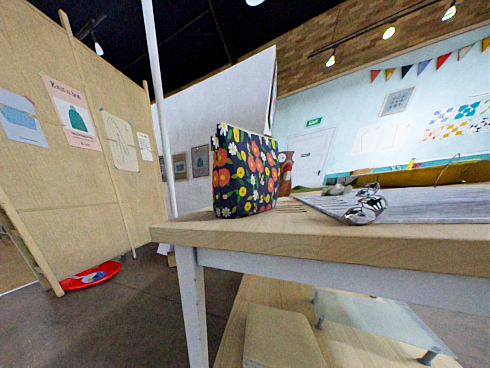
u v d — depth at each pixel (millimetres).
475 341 817
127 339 933
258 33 3875
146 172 2106
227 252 240
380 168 4058
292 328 498
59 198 1309
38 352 918
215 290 1306
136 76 4788
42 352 915
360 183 610
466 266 117
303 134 4415
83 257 1523
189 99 3511
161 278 1562
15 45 1058
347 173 4330
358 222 166
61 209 1328
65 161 1320
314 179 4683
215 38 3868
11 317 1219
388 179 481
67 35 1274
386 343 543
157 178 2312
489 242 109
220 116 3357
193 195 4362
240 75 2986
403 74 3456
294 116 4373
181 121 3759
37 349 937
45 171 1221
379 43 3468
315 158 4505
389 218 159
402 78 3477
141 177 2039
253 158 245
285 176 502
